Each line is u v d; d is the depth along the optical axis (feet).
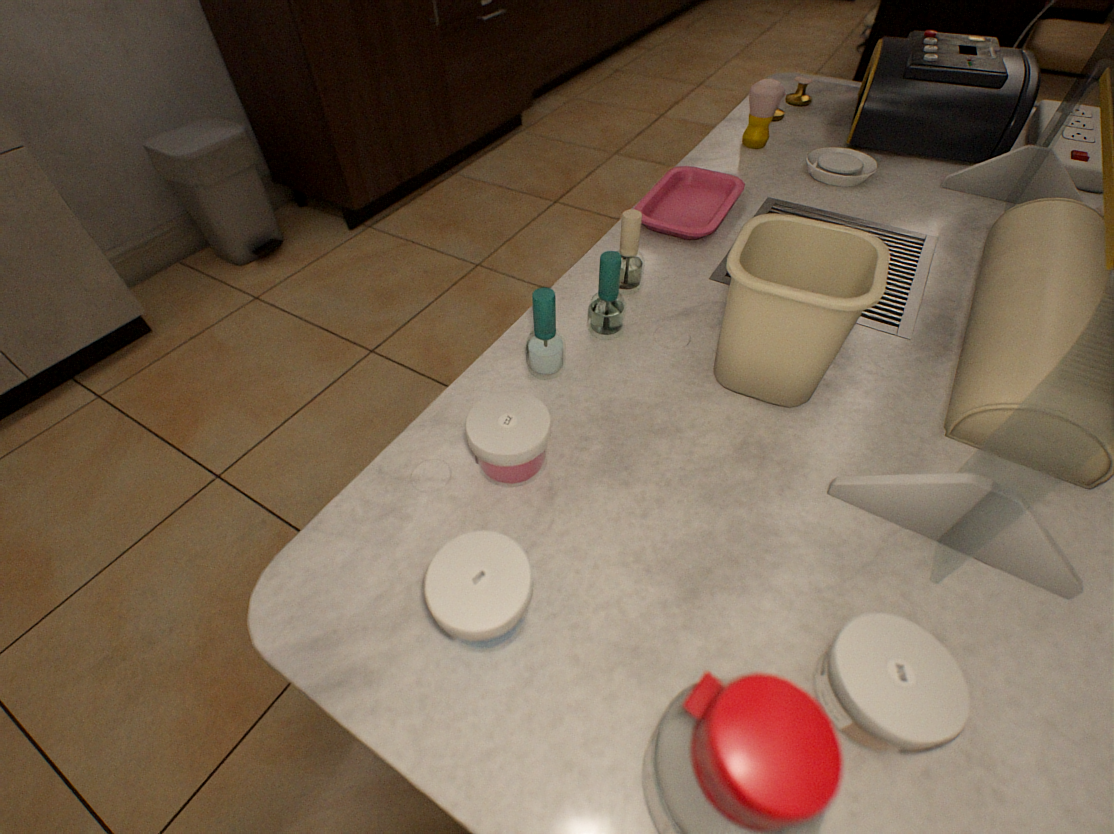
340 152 6.027
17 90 4.788
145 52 5.455
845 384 1.437
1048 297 1.388
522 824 0.827
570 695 0.946
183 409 4.846
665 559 1.114
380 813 2.863
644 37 12.333
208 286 6.109
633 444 1.315
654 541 1.141
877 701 0.804
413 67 6.430
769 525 1.161
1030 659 0.972
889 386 1.429
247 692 3.271
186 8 5.605
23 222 4.242
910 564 1.096
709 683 0.665
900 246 1.871
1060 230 1.615
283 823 2.842
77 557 3.892
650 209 2.019
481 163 8.101
